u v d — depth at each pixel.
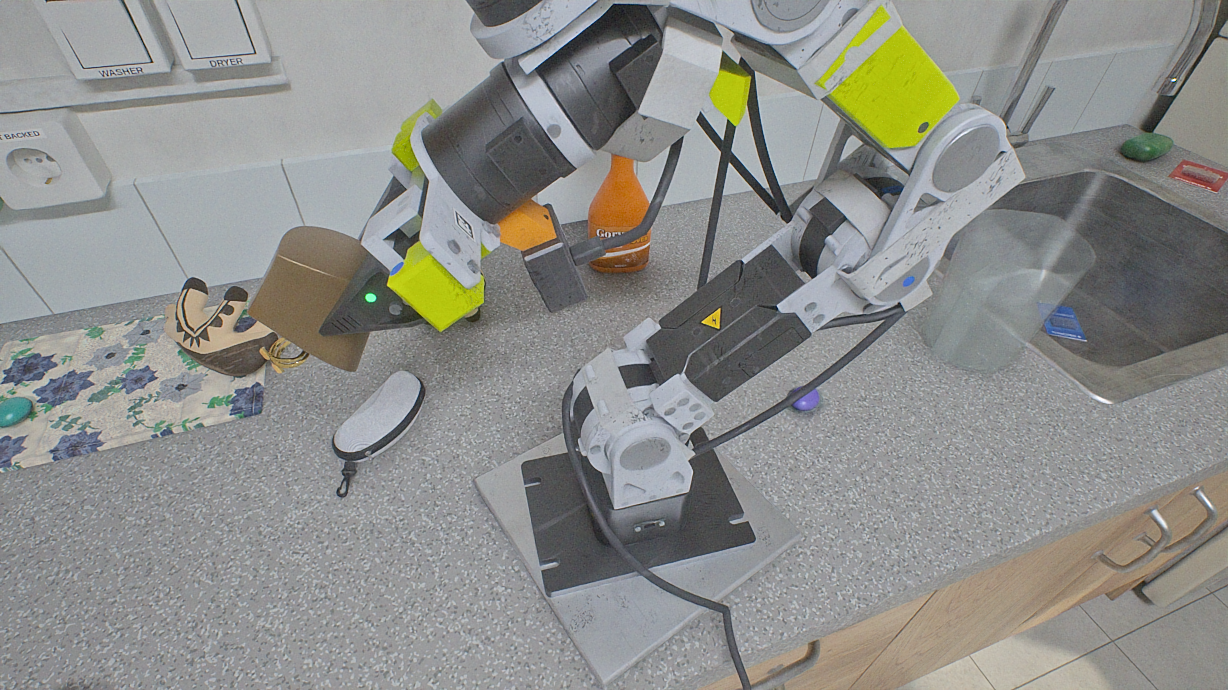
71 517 0.529
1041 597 1.021
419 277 0.229
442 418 0.618
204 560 0.503
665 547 0.498
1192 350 0.712
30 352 0.669
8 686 0.432
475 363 0.676
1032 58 0.889
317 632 0.463
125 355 0.668
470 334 0.711
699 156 0.894
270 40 0.630
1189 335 0.976
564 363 0.679
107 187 0.655
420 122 0.283
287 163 0.702
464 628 0.467
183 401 0.622
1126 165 1.062
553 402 0.637
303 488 0.555
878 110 0.287
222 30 0.575
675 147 0.316
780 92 0.886
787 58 0.260
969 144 0.307
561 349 0.695
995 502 0.559
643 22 0.239
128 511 0.534
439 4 0.662
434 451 0.588
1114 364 0.984
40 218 0.652
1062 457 0.598
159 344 0.682
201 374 0.650
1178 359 0.700
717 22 0.232
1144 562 0.857
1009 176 0.330
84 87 0.590
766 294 0.384
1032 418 0.634
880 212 0.346
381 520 0.533
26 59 0.573
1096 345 1.017
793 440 0.606
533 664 0.450
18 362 0.658
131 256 0.710
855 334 0.724
